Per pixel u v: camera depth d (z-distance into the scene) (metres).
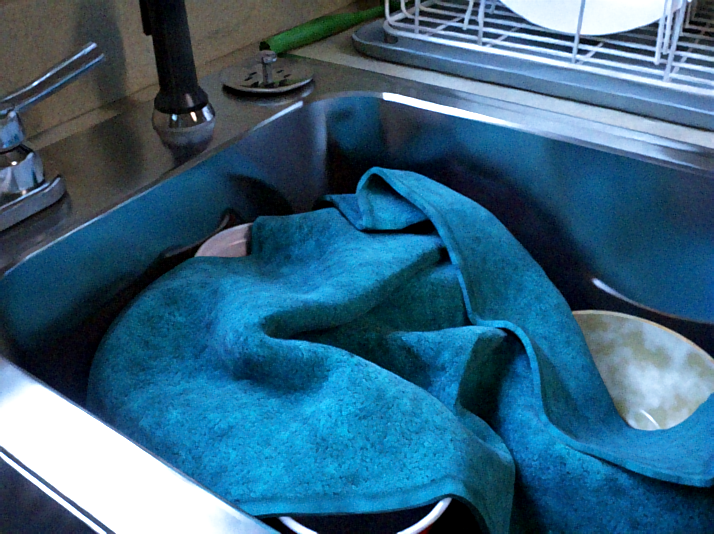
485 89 0.536
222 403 0.338
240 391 0.347
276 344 0.336
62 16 0.456
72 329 0.383
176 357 0.374
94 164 0.427
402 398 0.331
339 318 0.373
